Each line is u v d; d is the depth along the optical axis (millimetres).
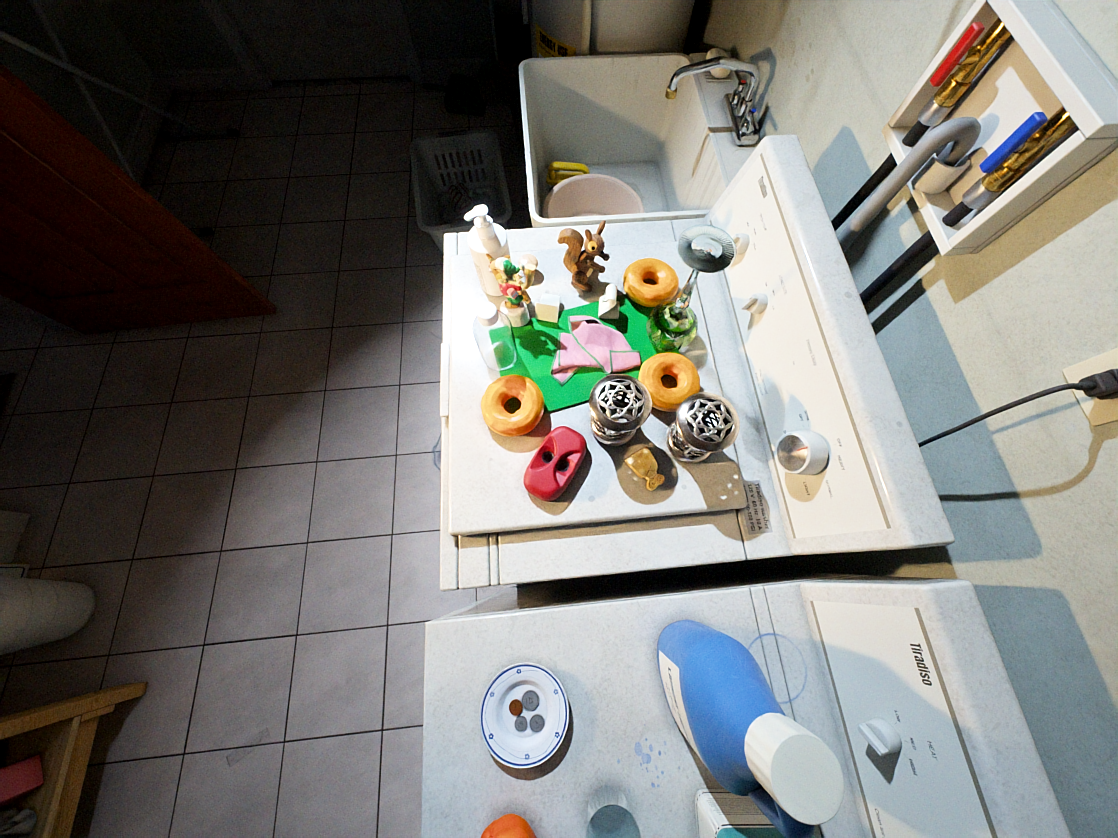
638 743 537
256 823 1213
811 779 299
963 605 443
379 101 2264
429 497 1544
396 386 1693
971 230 494
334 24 2088
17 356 1704
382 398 1674
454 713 544
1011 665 536
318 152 2125
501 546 616
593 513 612
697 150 1074
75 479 1540
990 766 397
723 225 779
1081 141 389
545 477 597
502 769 525
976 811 403
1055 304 458
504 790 518
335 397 1671
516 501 615
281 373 1702
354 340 1761
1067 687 477
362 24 2099
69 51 1771
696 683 422
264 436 1610
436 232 1683
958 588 449
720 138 997
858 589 520
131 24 1980
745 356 719
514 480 626
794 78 868
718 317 760
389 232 1960
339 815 1224
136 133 2032
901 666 470
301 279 1860
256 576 1440
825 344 569
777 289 652
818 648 574
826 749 305
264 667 1348
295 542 1480
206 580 1432
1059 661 482
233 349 1735
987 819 395
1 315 1767
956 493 590
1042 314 470
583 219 903
